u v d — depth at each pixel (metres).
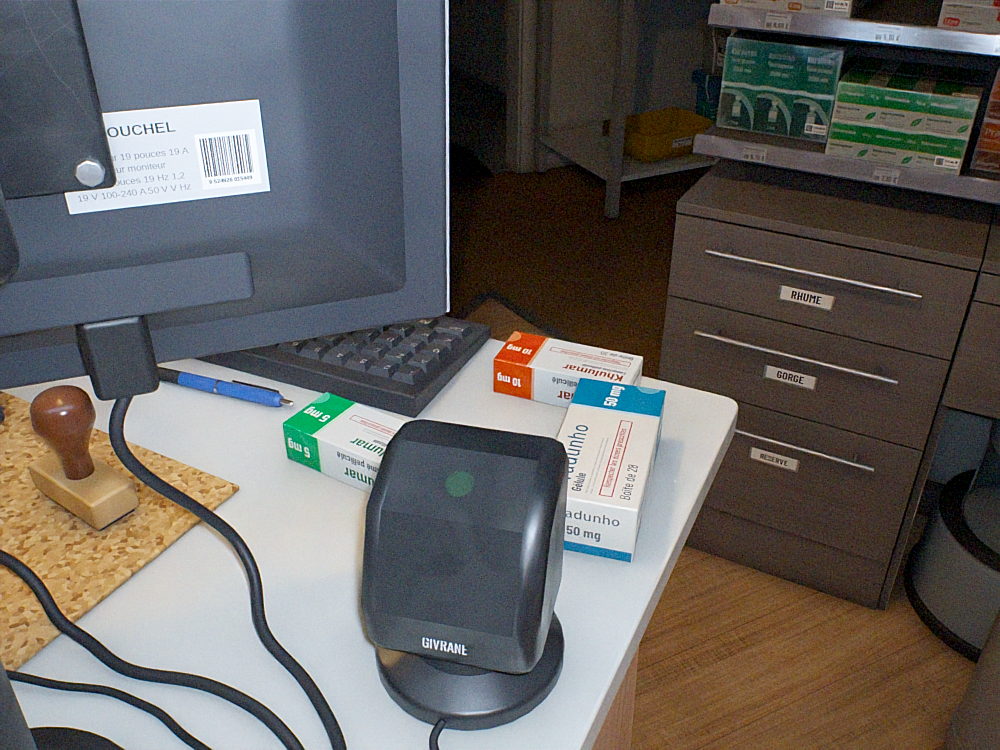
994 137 1.498
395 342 0.679
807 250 1.560
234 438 0.605
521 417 0.629
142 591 0.489
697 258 1.663
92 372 0.377
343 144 0.364
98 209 0.332
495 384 0.651
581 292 3.026
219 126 0.331
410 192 0.413
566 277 3.119
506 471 0.387
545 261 3.225
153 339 0.408
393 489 0.387
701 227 1.631
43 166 0.312
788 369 1.680
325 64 0.339
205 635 0.464
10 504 0.541
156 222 0.343
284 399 0.632
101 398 0.385
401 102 0.388
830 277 1.528
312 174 0.355
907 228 1.536
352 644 0.460
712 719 1.630
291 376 0.654
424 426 0.414
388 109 0.382
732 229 1.606
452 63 5.155
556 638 0.446
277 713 0.425
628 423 0.558
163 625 0.469
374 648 0.458
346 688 0.437
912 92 1.471
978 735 1.483
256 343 0.428
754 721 1.627
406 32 0.373
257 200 0.352
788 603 1.866
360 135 0.371
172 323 0.405
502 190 3.800
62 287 0.350
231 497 0.555
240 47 0.319
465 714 0.411
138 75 0.312
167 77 0.316
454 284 3.067
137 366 0.382
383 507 0.383
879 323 1.561
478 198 3.722
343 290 0.423
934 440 1.632
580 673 0.446
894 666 1.733
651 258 3.255
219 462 0.584
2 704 0.310
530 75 3.766
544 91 3.773
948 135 1.475
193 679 0.433
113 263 0.349
